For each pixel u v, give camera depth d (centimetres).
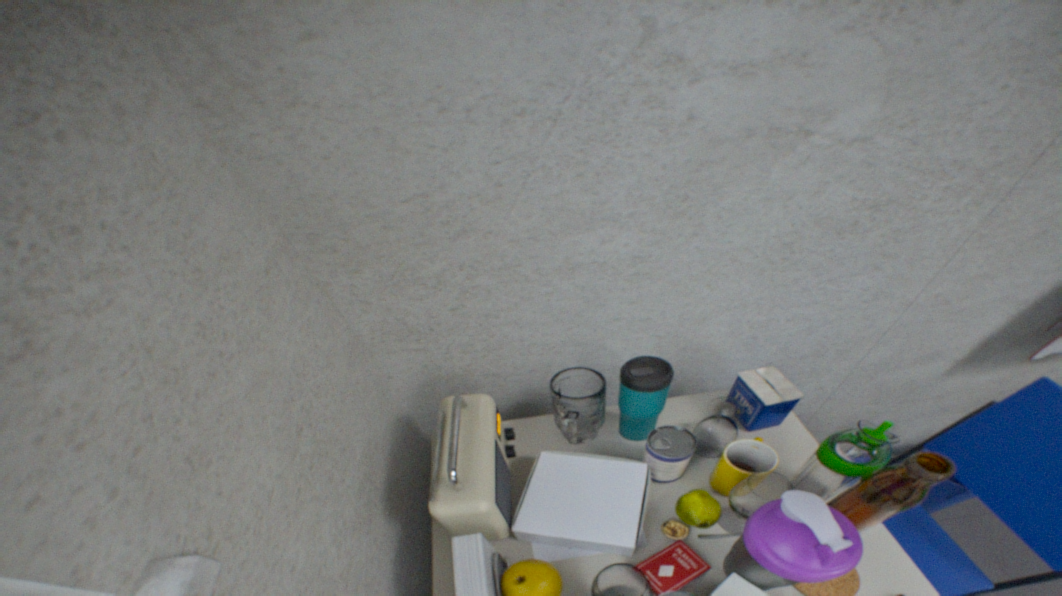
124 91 30.0
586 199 49.7
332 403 50.8
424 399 78.9
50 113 24.4
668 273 61.0
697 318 70.2
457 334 65.6
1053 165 54.5
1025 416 72.3
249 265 40.3
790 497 40.5
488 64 37.6
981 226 61.5
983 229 62.1
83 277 24.3
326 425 48.3
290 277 47.3
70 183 24.7
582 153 45.2
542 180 47.0
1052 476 70.0
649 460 61.1
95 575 21.7
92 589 21.4
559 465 62.8
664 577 54.3
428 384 75.2
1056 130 50.5
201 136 37.3
